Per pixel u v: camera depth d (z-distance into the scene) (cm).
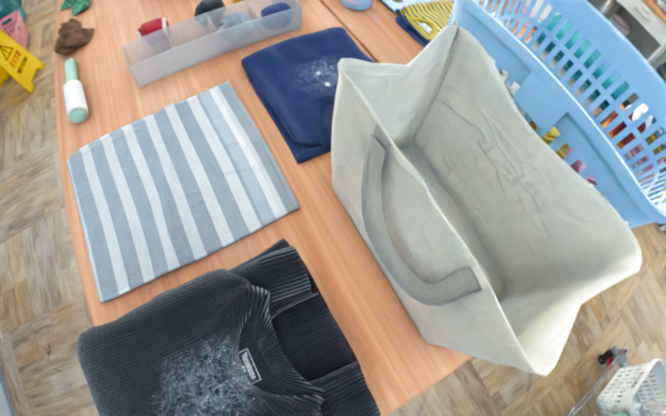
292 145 61.8
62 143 59.6
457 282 32.4
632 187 33.3
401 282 37.8
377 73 38.9
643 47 154.1
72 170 56.6
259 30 75.7
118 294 48.4
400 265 38.1
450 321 36.5
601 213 32.8
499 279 54.7
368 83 40.4
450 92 49.0
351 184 48.4
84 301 117.7
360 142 39.3
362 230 54.8
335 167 51.3
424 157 62.3
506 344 26.6
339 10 81.2
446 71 47.1
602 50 53.5
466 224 58.5
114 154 58.5
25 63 152.6
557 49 63.0
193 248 52.5
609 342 124.8
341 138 43.1
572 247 38.3
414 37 78.1
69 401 100.4
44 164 140.8
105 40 72.7
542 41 72.1
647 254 145.8
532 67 40.5
